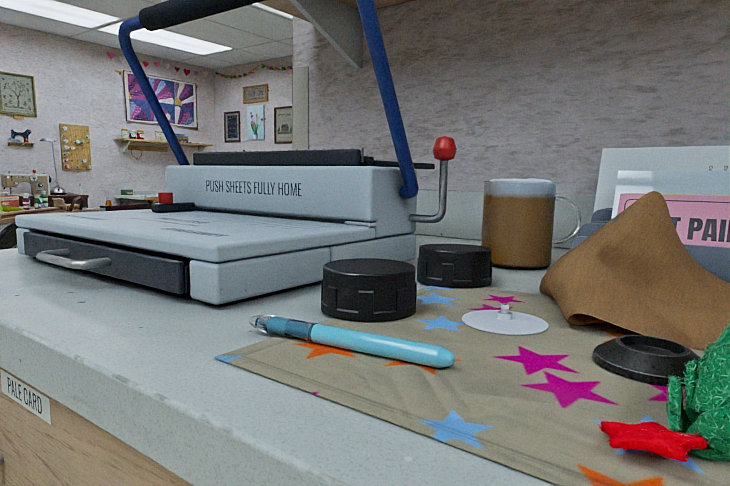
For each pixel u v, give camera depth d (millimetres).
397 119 503
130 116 5727
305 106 1041
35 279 479
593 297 339
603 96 708
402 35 890
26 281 470
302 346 299
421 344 270
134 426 250
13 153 4893
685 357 260
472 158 834
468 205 829
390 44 907
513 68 779
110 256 451
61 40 5132
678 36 650
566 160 745
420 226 888
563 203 738
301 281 445
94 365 272
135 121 5786
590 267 363
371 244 524
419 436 201
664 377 251
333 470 177
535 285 486
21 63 4881
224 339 314
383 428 206
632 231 391
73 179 5335
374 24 459
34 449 365
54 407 337
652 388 248
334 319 356
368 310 347
